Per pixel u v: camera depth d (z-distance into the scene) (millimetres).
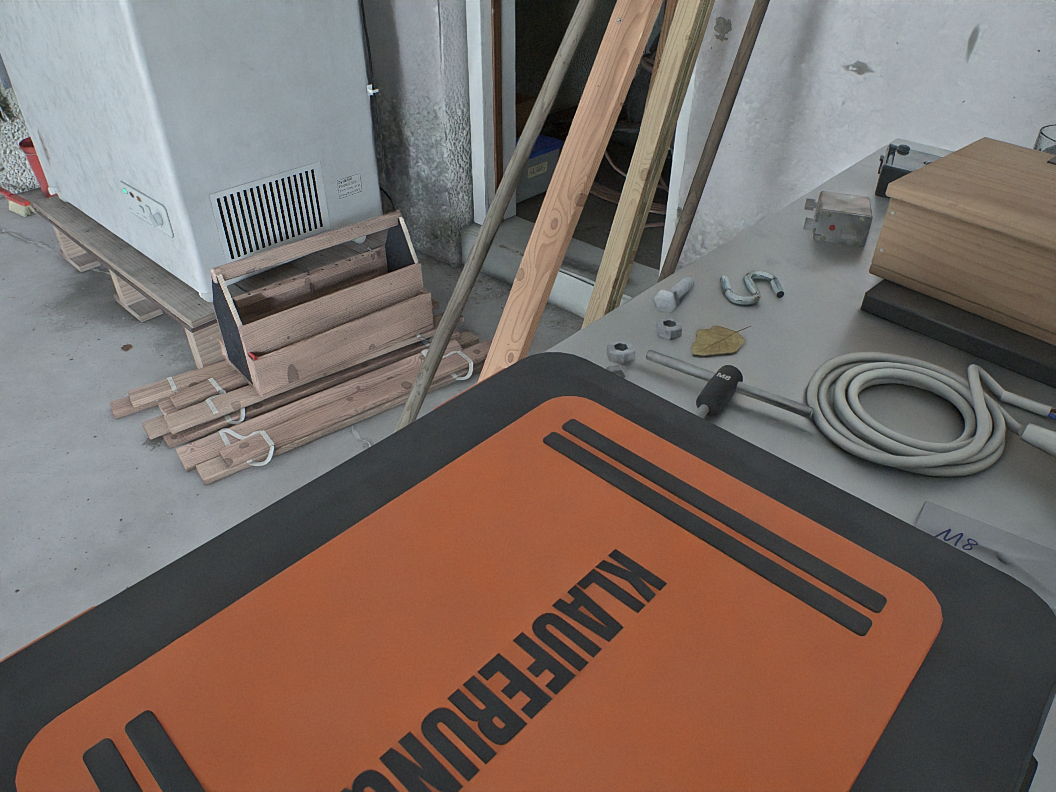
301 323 1824
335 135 1985
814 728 194
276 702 199
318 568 237
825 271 595
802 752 188
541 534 250
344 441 1796
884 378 463
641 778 183
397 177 2560
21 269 2545
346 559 241
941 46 1271
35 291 2413
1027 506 377
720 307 545
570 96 3705
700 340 505
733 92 1284
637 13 1286
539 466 278
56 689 202
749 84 1551
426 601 227
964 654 214
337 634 217
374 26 2287
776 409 444
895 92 1358
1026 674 209
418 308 2014
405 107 2359
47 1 1758
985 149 577
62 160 2251
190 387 1844
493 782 182
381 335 1968
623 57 1310
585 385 324
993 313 501
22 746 188
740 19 1501
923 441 402
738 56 1267
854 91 1409
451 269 2547
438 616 223
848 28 1366
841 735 192
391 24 2229
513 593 230
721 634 218
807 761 186
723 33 1540
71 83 1889
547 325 2248
